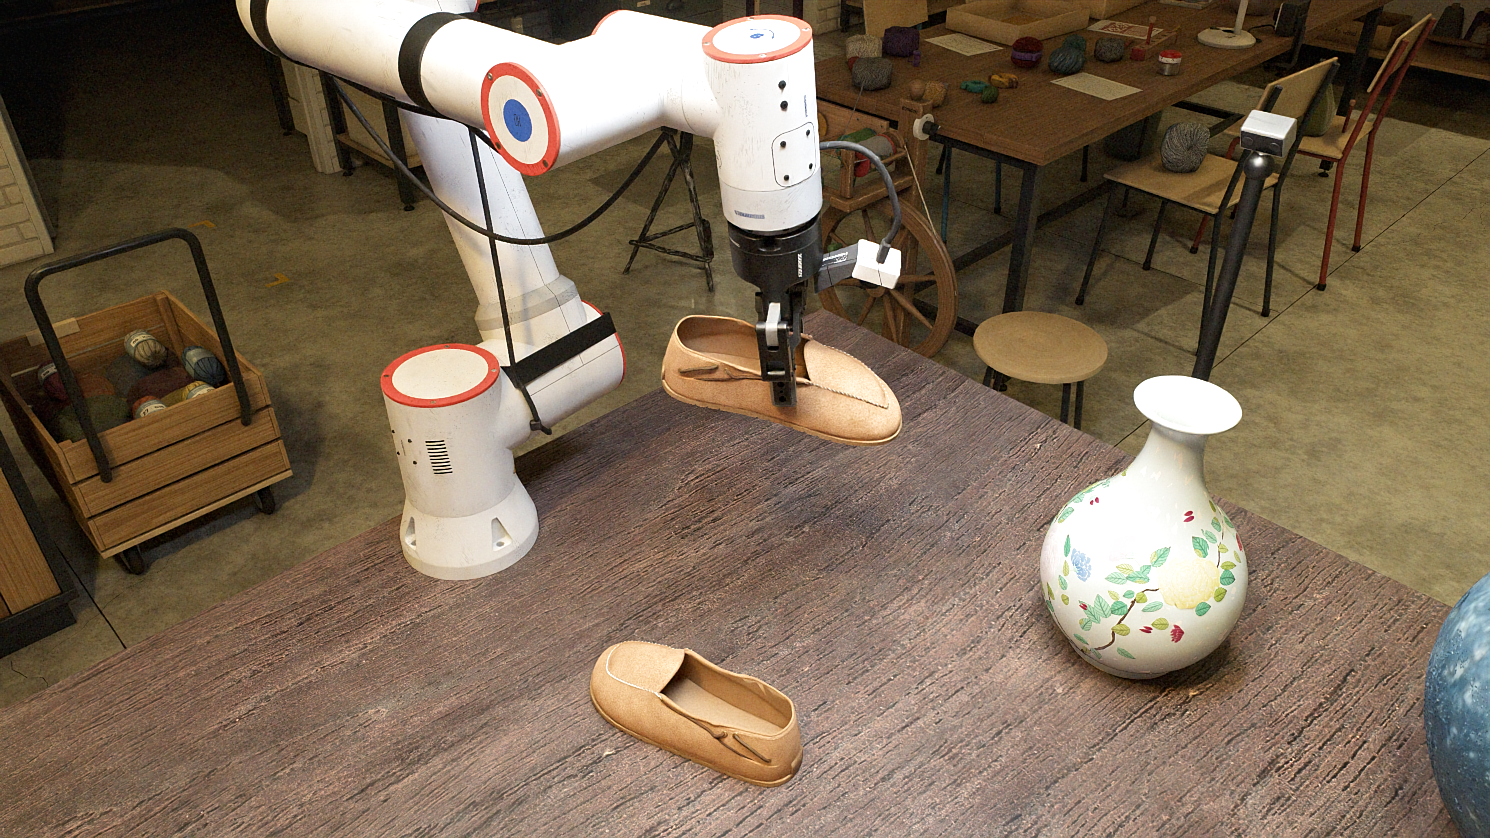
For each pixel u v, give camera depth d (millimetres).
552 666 1043
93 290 3645
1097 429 2958
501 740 970
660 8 4600
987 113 2884
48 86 5475
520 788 928
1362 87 5409
